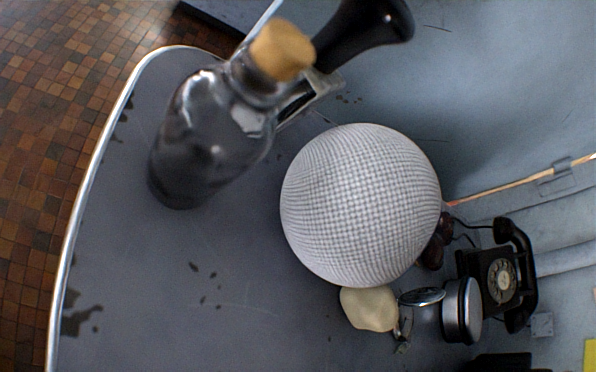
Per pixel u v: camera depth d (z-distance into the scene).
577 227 0.407
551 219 0.473
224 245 0.137
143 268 0.106
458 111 0.365
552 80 0.253
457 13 0.216
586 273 0.359
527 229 0.526
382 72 0.319
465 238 0.439
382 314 0.145
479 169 0.527
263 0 1.038
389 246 0.106
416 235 0.107
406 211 0.104
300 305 0.156
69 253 0.088
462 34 0.239
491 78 0.288
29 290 0.468
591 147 0.359
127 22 0.864
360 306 0.153
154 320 0.102
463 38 0.244
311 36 0.129
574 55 0.200
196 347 0.109
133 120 0.121
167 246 0.117
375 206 0.104
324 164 0.117
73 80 0.681
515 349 0.451
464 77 0.300
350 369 0.165
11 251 0.460
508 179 0.555
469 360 0.330
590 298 0.332
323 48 0.109
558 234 0.448
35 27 0.589
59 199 0.591
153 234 0.114
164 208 0.121
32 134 0.563
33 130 0.567
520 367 0.221
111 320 0.090
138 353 0.092
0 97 0.494
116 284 0.096
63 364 0.070
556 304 0.404
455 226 0.409
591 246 0.333
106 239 0.099
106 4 0.809
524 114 0.335
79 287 0.085
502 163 0.489
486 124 0.381
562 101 0.281
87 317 0.084
